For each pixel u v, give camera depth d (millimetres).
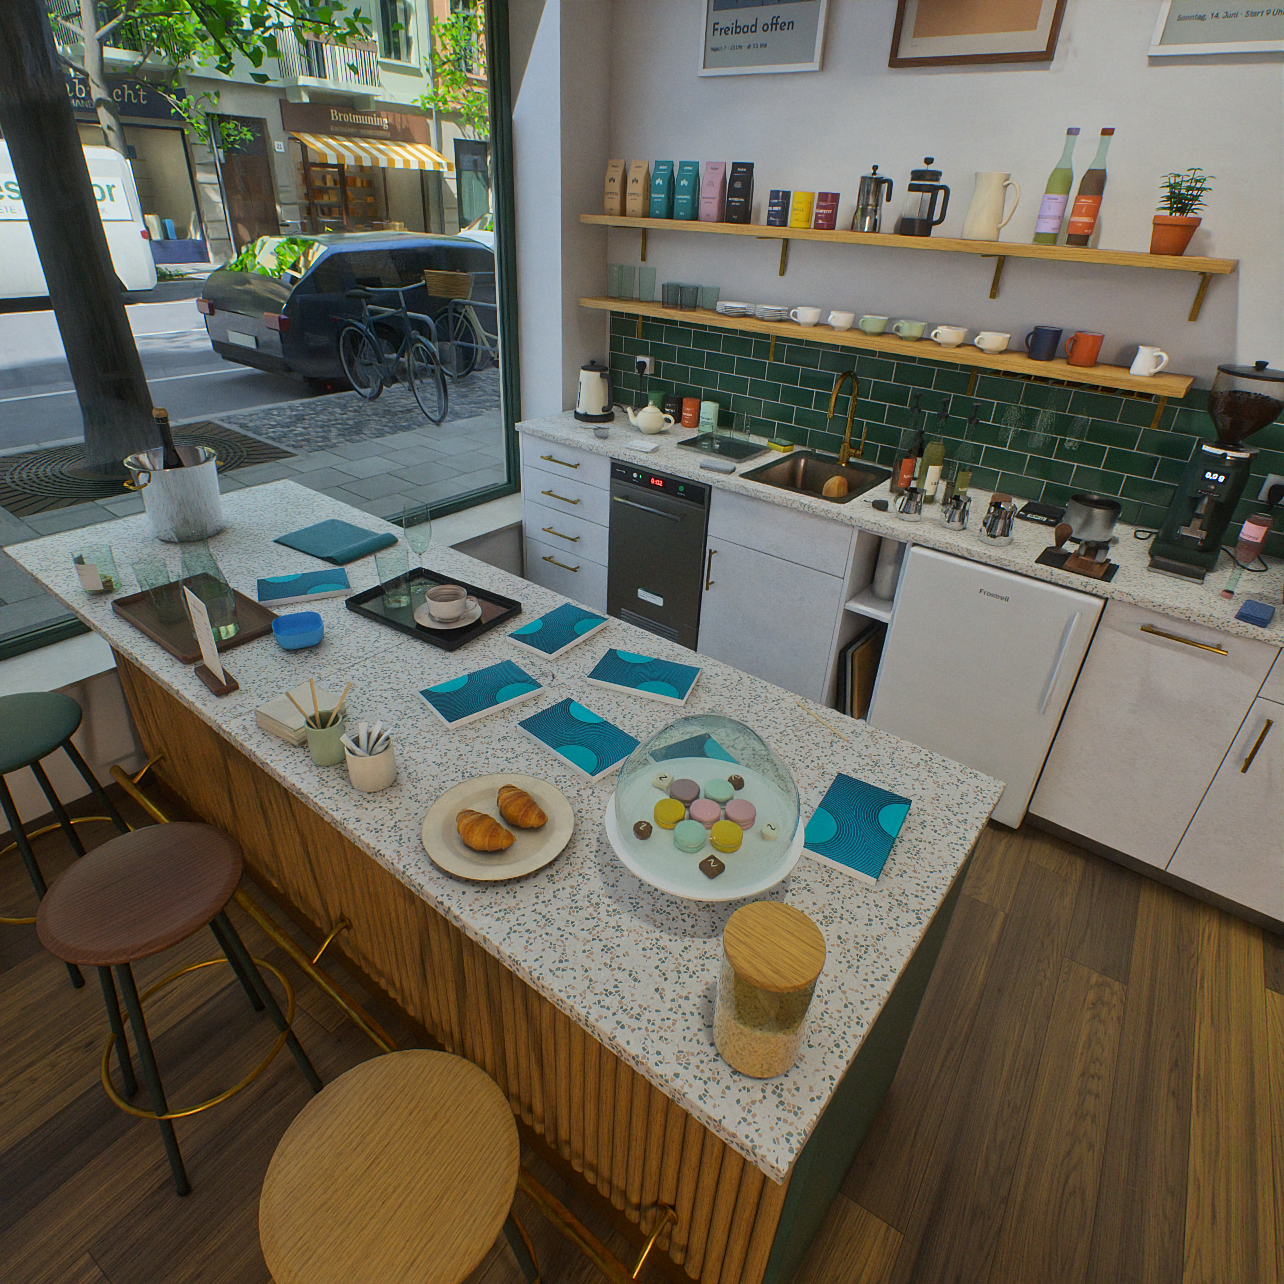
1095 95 2194
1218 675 2012
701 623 3070
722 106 2866
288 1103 1692
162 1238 1460
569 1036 1323
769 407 3193
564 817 1191
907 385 2816
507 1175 1000
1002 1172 1632
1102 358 2419
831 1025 925
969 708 2445
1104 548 2187
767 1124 821
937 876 1142
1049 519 2486
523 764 1325
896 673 2562
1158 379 2205
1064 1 2138
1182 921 2249
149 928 1303
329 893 1819
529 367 3554
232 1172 1566
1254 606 1965
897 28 2408
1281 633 1887
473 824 1129
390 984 1785
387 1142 1029
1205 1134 1716
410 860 1124
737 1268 1244
